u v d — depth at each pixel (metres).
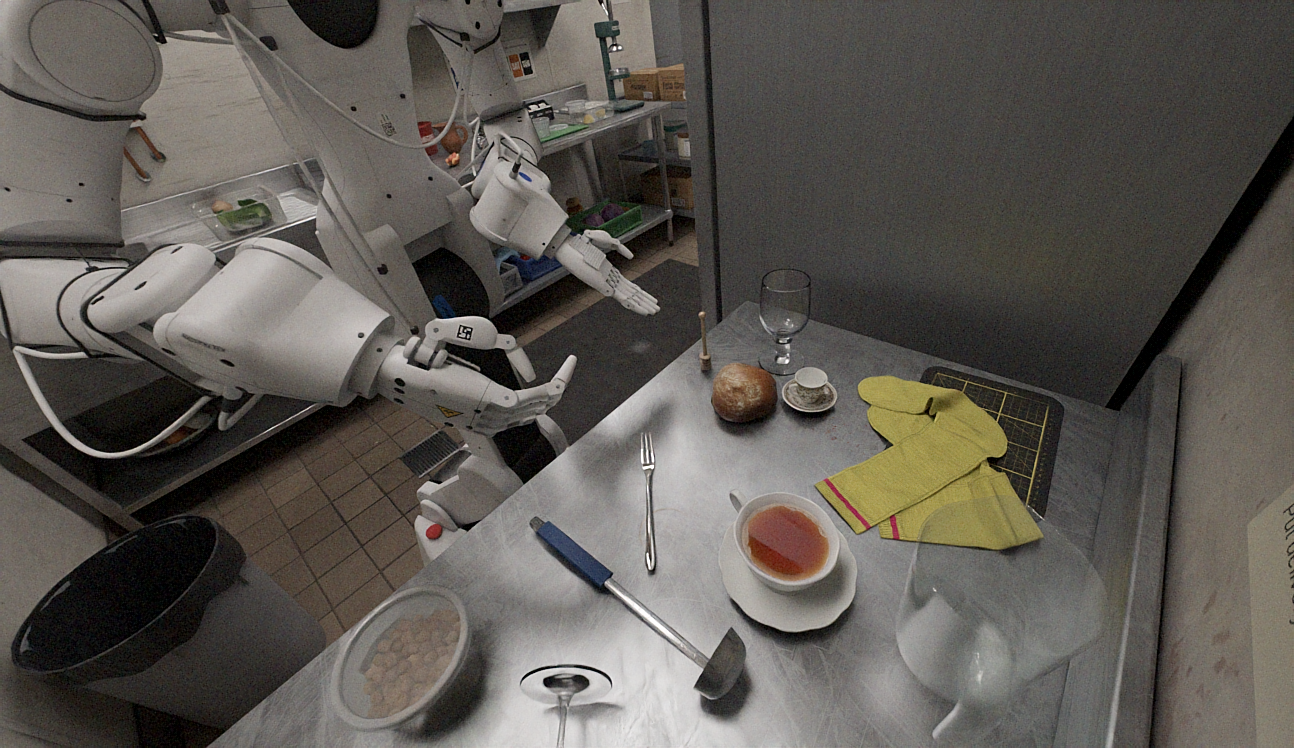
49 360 1.430
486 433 0.424
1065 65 0.561
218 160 1.988
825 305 0.964
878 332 0.918
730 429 0.689
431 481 1.296
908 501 0.559
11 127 0.403
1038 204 0.649
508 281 2.480
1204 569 0.336
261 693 1.222
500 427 0.429
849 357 0.784
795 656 0.450
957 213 0.719
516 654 0.481
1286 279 0.406
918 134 0.697
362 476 1.951
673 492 0.614
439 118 2.574
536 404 0.408
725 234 1.034
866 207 0.803
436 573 0.563
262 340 0.318
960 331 0.813
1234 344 0.450
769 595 0.489
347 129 0.581
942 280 0.787
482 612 0.519
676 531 0.569
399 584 1.549
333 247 0.679
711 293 1.165
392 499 1.835
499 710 0.444
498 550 0.577
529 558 0.564
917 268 0.803
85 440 1.930
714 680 0.397
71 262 0.456
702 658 0.454
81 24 0.383
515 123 0.881
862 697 0.419
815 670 0.439
